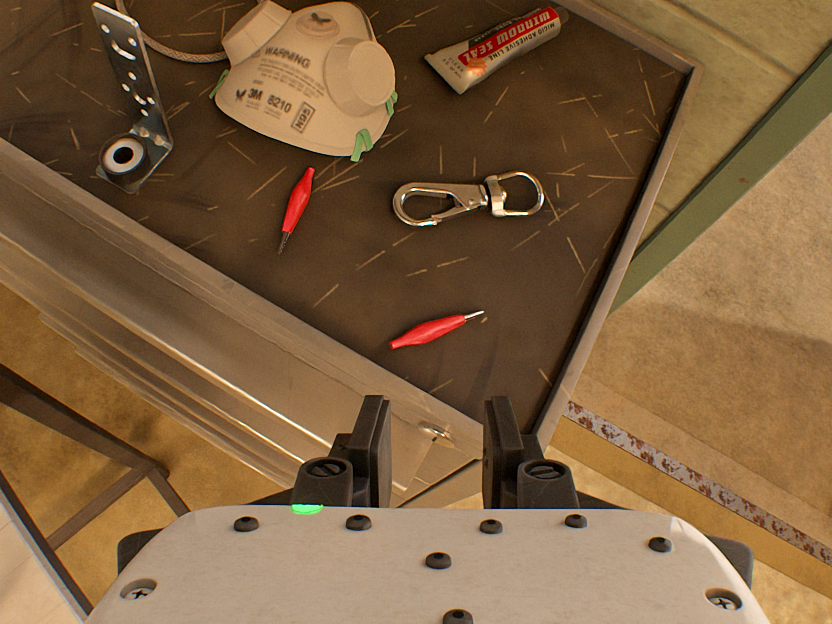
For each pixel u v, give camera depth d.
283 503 0.135
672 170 0.540
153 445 1.200
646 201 0.376
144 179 0.344
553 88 0.412
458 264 0.353
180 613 0.076
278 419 0.346
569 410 1.342
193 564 0.089
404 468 0.340
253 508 0.110
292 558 0.090
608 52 0.434
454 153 0.381
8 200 0.364
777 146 0.450
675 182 0.550
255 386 0.345
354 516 0.102
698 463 1.340
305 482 0.134
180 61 0.380
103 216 0.325
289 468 0.614
